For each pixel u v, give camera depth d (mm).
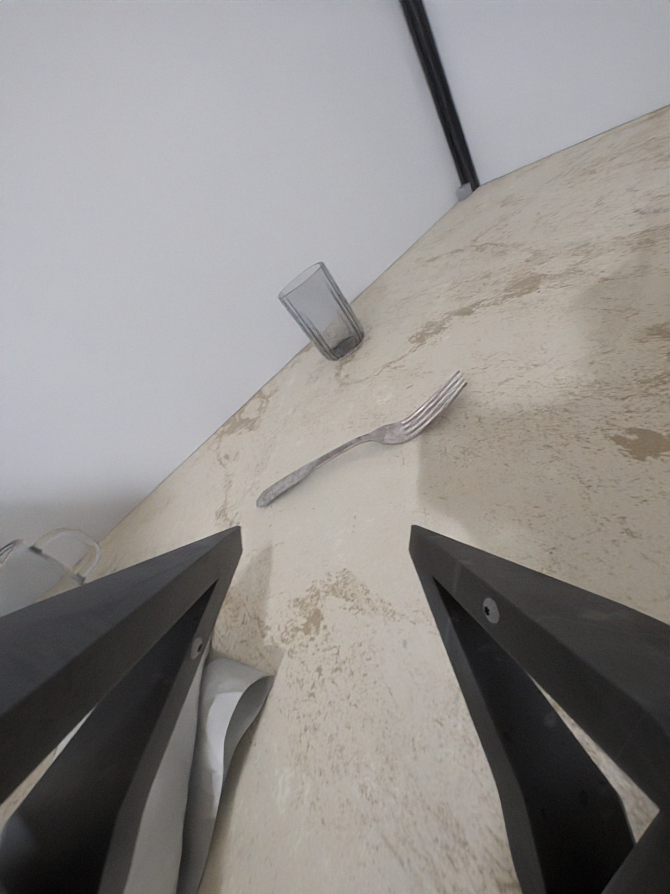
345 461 278
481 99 508
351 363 402
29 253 367
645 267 233
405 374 316
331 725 151
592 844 55
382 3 466
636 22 360
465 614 83
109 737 61
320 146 478
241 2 395
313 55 444
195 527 348
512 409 215
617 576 130
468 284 368
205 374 487
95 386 428
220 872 138
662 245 238
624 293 227
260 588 235
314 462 276
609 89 409
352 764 137
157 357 452
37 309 383
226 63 403
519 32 428
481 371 257
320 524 244
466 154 574
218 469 414
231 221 451
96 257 395
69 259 384
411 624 161
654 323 198
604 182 348
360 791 130
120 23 353
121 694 67
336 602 193
